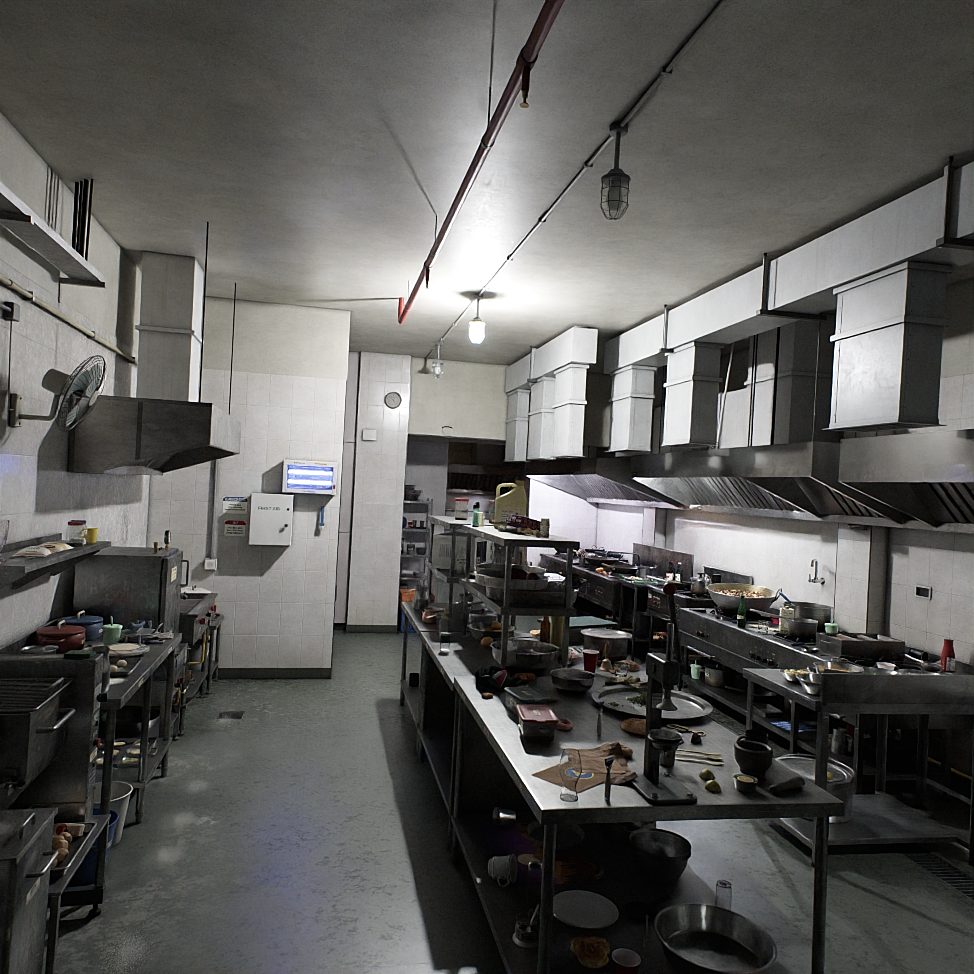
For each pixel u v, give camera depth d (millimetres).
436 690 5221
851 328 4256
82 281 4421
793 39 2690
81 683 3161
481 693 3589
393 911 3379
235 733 5569
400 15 2658
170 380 5705
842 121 3237
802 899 3688
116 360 5627
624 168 3777
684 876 3376
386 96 3205
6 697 2865
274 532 6951
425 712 5166
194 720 5819
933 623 5463
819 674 4279
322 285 6339
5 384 3744
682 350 6250
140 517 6606
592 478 11102
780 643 5798
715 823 4468
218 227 5013
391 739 5596
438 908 3420
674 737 2542
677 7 2543
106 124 3631
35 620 4304
